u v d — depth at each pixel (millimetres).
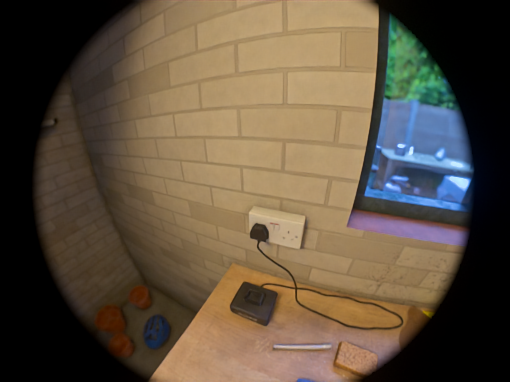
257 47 307
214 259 681
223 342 367
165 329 963
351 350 306
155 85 447
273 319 426
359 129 299
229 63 343
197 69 377
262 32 289
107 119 622
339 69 269
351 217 428
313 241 448
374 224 393
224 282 547
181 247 759
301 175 388
